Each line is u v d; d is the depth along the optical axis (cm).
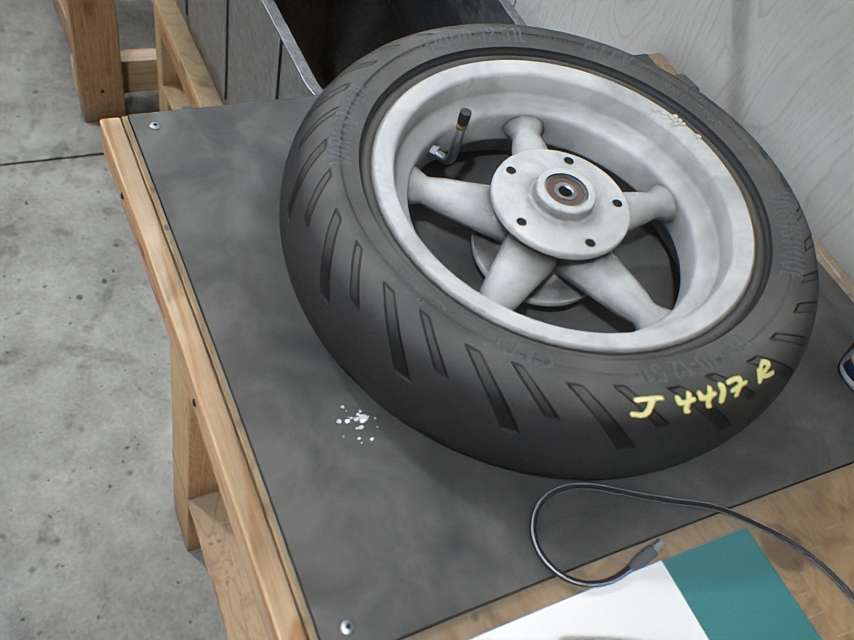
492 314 64.2
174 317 72.1
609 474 66.1
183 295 73.5
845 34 88.0
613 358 64.4
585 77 84.1
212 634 142.5
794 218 76.7
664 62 109.1
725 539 70.8
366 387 66.5
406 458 68.2
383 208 68.3
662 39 109.9
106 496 152.1
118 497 152.4
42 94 204.0
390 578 62.3
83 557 145.5
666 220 82.9
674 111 84.0
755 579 69.3
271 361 70.8
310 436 67.6
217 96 154.0
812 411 80.0
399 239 66.8
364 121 73.0
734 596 68.0
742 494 73.1
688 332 67.3
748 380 65.6
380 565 62.7
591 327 80.3
